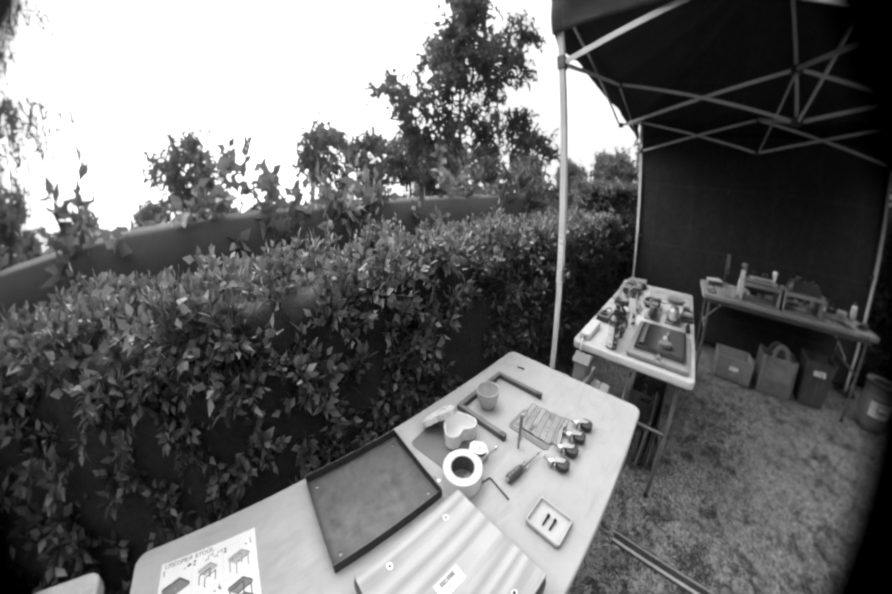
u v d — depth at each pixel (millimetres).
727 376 2002
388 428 1303
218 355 696
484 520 607
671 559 937
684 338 1301
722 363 2043
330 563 564
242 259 833
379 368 1234
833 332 1098
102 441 491
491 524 595
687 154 2504
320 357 1037
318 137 37724
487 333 1750
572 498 680
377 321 1192
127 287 835
